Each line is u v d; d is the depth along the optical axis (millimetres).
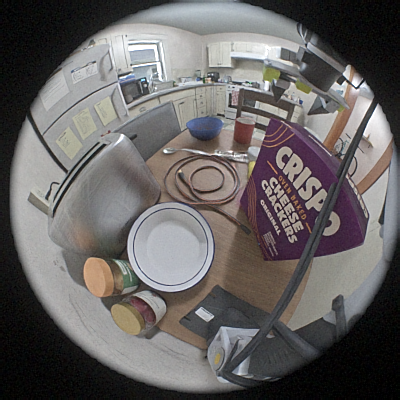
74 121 276
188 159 369
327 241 56
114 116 578
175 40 569
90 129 446
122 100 519
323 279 147
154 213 224
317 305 96
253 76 1420
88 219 109
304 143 69
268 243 168
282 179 113
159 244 216
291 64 590
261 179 158
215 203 264
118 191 155
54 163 242
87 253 111
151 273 167
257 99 527
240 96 552
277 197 129
